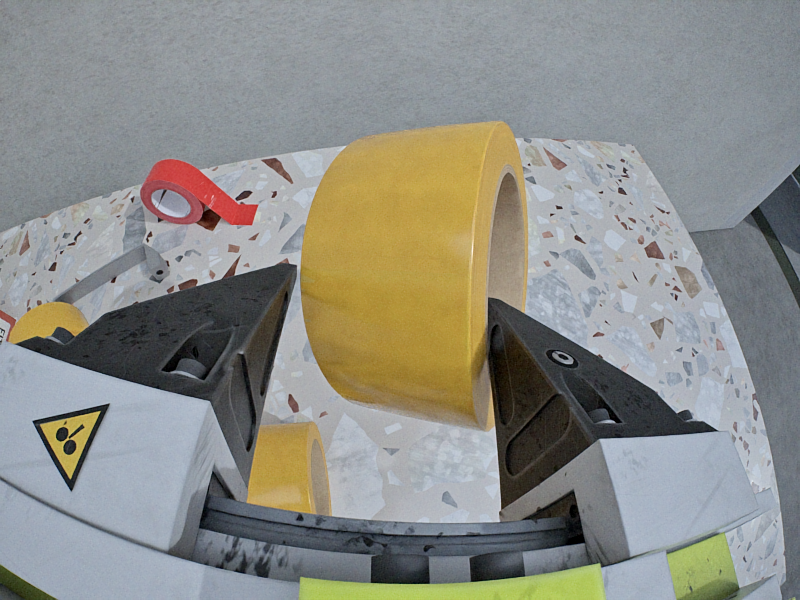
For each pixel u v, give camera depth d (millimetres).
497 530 52
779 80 651
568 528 54
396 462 334
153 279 393
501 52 615
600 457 50
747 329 1411
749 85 691
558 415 66
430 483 327
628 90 732
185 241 420
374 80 633
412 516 312
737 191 1307
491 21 547
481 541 51
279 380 359
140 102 511
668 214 518
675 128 875
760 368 1318
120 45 396
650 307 434
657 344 410
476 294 86
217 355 59
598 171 539
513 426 81
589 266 452
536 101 748
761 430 363
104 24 348
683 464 50
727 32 531
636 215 505
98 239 412
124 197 446
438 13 521
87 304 369
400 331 91
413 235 87
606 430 56
